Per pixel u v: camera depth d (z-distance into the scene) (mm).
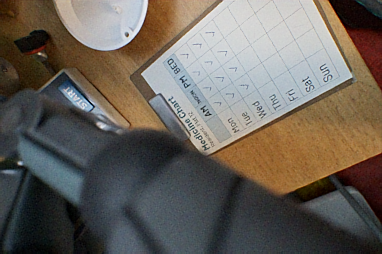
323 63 199
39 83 291
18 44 235
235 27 204
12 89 294
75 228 341
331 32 189
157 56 235
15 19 262
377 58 874
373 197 1111
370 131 216
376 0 616
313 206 679
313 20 188
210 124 251
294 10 188
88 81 265
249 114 235
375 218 656
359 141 222
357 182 1100
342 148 229
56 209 53
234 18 202
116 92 268
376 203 1120
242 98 230
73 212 92
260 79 218
